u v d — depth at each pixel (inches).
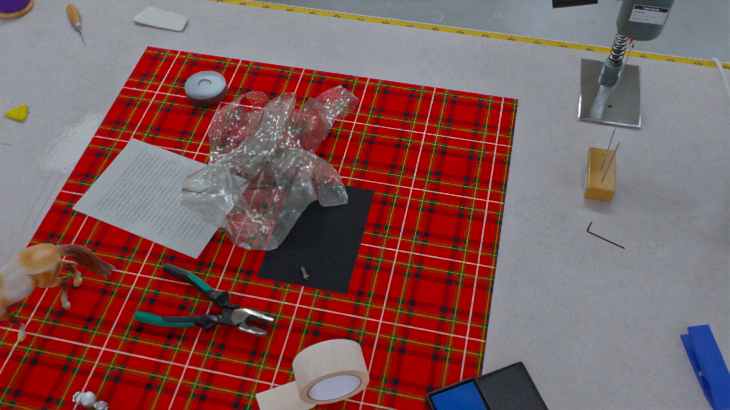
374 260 43.34
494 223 44.84
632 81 51.94
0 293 37.19
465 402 37.35
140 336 40.52
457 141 48.99
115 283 42.64
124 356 39.80
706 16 111.29
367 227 44.80
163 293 42.18
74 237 44.68
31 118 50.98
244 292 42.14
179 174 47.59
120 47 55.41
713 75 52.58
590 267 42.89
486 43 55.06
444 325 40.66
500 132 49.43
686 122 49.82
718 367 37.68
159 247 44.13
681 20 110.80
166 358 39.69
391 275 42.69
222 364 39.43
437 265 43.06
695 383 38.44
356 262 43.27
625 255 43.36
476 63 53.73
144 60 54.38
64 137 49.84
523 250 43.68
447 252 43.60
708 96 51.30
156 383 38.82
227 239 44.41
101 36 56.22
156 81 52.98
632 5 42.72
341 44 55.24
